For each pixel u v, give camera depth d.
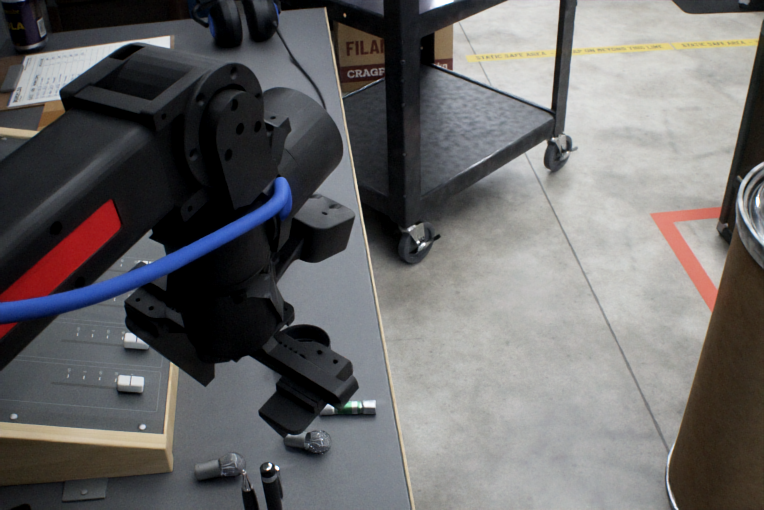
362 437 0.805
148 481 0.769
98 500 0.752
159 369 0.837
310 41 1.542
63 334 0.846
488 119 2.460
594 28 3.463
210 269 0.448
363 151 2.337
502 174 2.587
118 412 0.782
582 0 3.716
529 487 1.672
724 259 2.227
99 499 0.753
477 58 3.249
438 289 2.167
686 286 2.144
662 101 2.942
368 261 1.022
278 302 0.509
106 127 0.364
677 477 1.596
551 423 1.802
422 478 1.699
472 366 1.946
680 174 2.563
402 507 0.740
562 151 2.544
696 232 2.326
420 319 2.079
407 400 1.869
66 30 2.825
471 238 2.334
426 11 1.861
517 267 2.228
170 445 0.790
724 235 2.287
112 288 0.339
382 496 0.750
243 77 0.402
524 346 1.992
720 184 2.514
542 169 2.604
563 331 2.028
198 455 0.792
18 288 0.322
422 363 1.959
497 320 2.067
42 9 3.871
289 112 0.477
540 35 3.414
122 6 2.802
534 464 1.717
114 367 0.826
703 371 1.455
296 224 0.531
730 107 2.900
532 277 2.193
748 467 1.375
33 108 1.374
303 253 0.534
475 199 2.484
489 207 2.450
